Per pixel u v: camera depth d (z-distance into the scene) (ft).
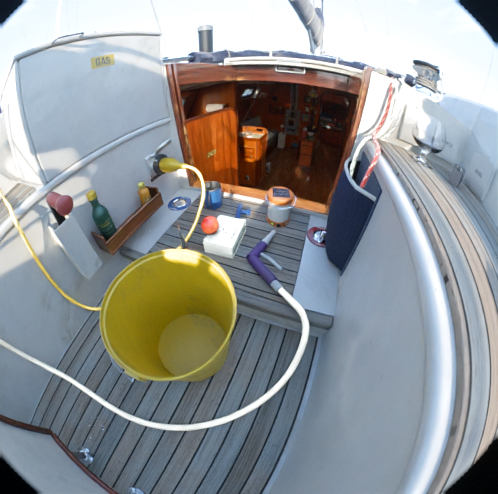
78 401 1.070
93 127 1.362
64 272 1.475
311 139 12.572
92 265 1.632
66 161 1.224
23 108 0.604
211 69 2.665
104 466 0.628
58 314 1.407
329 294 1.742
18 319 0.909
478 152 0.778
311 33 6.505
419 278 0.500
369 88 1.298
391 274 0.791
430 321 0.373
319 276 1.894
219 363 1.249
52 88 0.762
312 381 1.430
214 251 2.092
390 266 0.823
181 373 1.466
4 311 0.759
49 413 0.815
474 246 0.487
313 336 1.709
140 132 1.954
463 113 0.937
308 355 1.580
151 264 1.402
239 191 2.859
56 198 0.956
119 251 2.183
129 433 0.986
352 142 1.758
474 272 0.392
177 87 2.082
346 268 1.673
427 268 0.482
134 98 1.662
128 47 1.206
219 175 4.619
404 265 0.683
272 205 2.253
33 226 1.069
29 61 0.380
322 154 17.092
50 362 1.218
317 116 15.101
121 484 0.526
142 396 1.276
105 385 1.279
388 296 0.760
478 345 0.214
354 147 1.788
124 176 2.002
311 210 2.536
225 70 3.053
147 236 2.343
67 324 1.522
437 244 0.512
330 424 0.714
